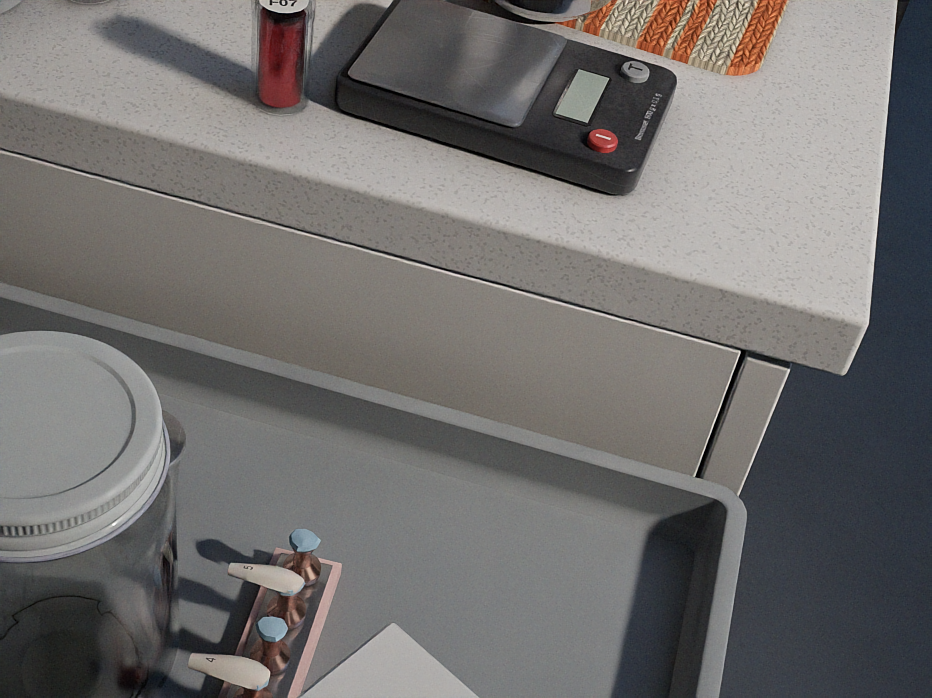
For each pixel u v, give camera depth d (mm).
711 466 591
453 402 604
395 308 576
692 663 527
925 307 1928
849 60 642
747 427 571
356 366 604
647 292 536
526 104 559
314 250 566
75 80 563
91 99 556
